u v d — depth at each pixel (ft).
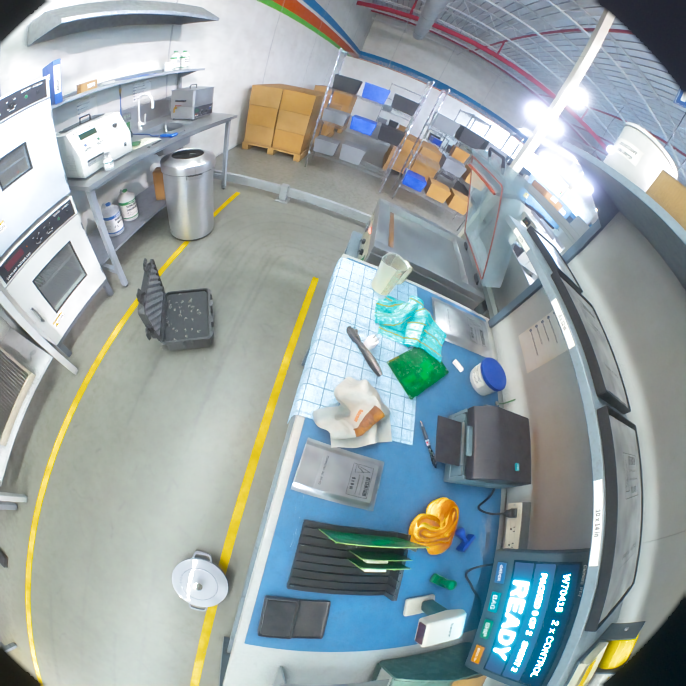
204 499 3.641
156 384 4.374
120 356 4.379
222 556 3.200
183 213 5.572
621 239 1.232
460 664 0.709
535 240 1.820
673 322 0.685
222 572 2.861
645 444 0.766
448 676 0.593
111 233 4.912
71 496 2.728
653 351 0.878
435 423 2.210
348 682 0.795
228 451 4.192
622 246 1.229
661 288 0.807
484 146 7.797
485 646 0.684
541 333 2.278
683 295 0.569
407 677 0.680
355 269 2.966
